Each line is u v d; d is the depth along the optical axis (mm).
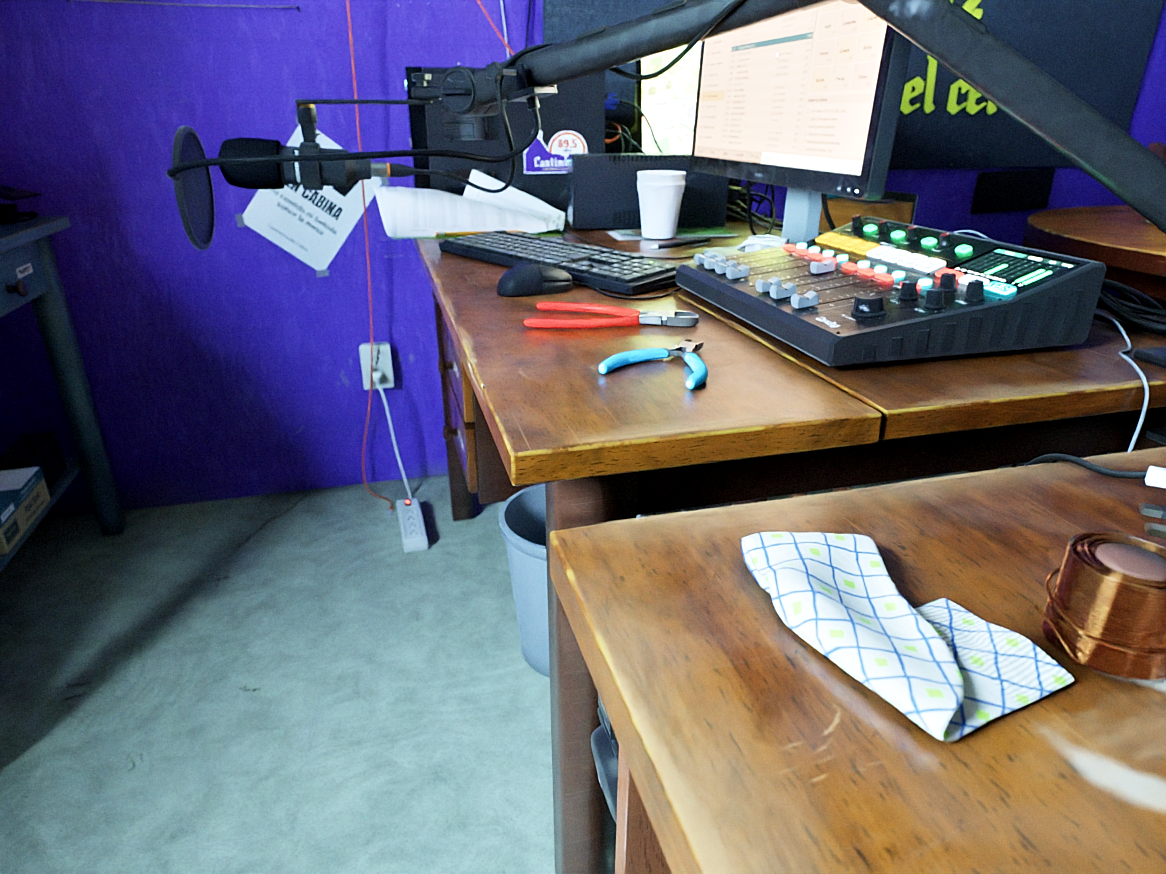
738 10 757
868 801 238
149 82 1600
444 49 1722
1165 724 269
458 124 1557
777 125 1006
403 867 1021
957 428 578
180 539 1808
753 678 290
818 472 663
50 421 1809
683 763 252
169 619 1522
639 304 865
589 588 345
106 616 1530
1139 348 706
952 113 2086
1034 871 216
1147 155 631
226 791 1135
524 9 1734
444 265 1087
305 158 814
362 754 1201
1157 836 227
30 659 1409
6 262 1406
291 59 1651
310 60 1661
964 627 315
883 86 796
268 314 1846
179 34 1581
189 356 1835
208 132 1664
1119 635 281
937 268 761
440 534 1833
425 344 1978
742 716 272
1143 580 277
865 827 229
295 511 1937
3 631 1485
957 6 652
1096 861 219
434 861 1029
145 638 1466
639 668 295
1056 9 2053
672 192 1270
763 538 361
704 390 595
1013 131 2165
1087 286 668
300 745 1218
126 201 1674
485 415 594
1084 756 255
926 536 388
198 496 1976
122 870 1016
